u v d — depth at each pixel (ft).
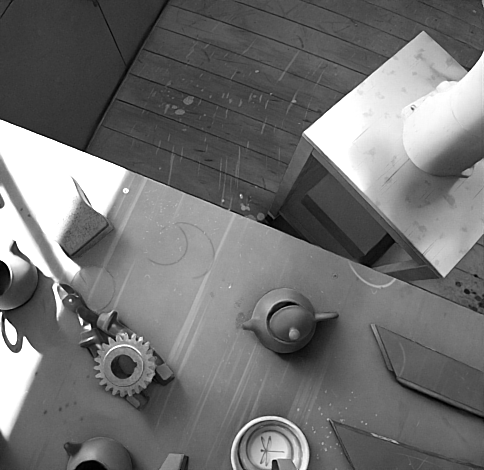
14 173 1.617
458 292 4.506
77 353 1.489
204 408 1.462
